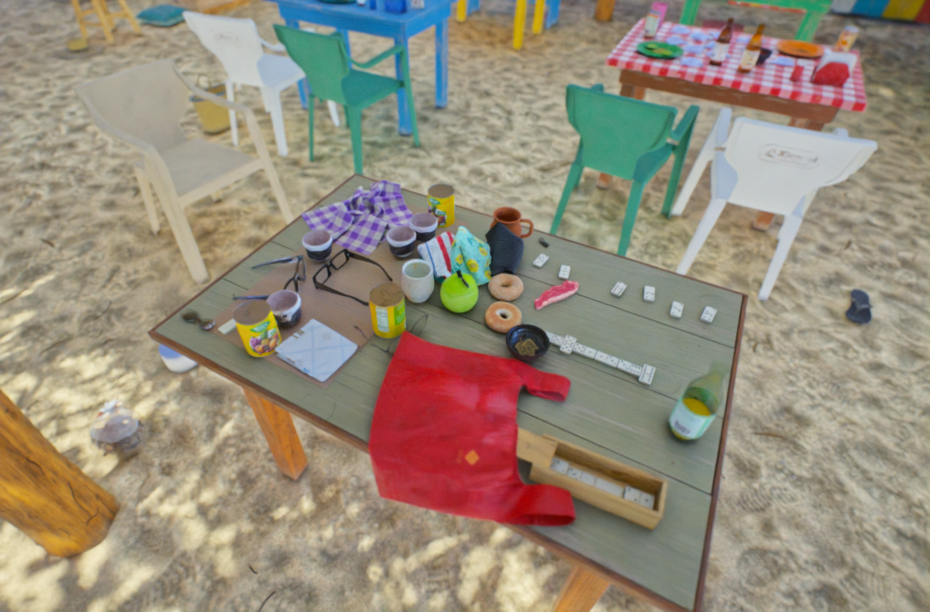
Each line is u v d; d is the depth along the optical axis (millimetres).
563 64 4485
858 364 2048
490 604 1415
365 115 3690
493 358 1051
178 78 2407
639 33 2735
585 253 1358
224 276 1277
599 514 852
